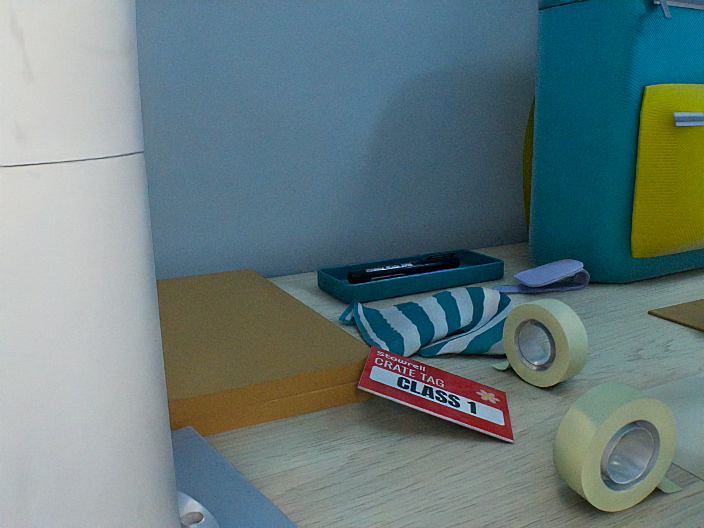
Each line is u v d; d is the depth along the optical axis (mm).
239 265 682
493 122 798
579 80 619
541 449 332
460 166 788
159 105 611
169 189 632
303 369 379
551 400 388
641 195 609
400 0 705
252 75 647
